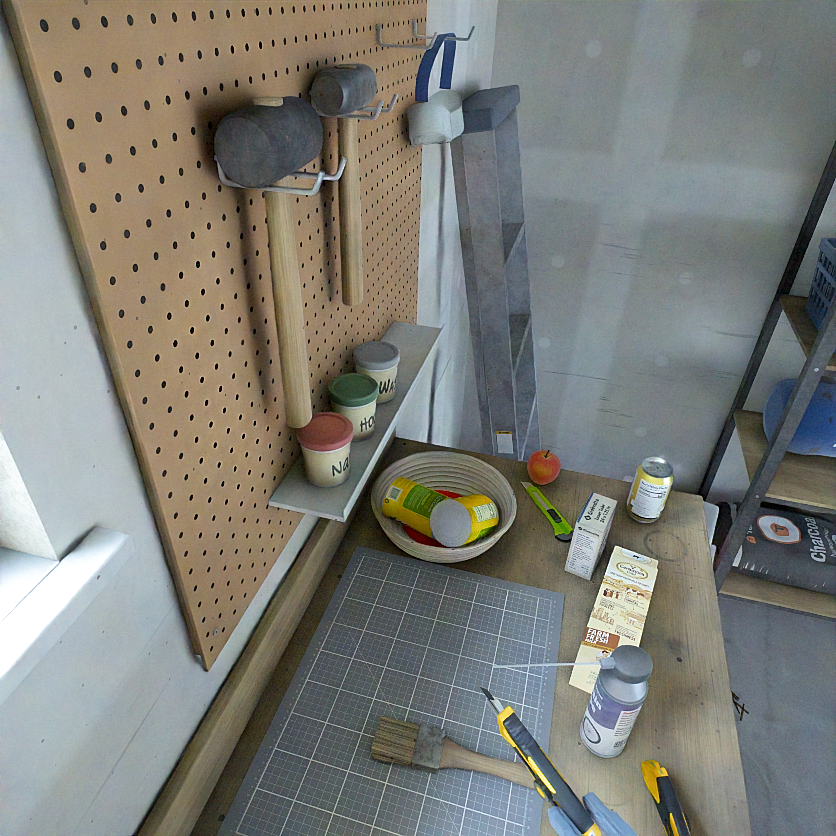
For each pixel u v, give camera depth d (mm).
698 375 2144
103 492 502
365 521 1140
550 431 2435
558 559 1079
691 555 1096
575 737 824
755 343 2031
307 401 682
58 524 460
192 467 581
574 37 1703
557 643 937
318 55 679
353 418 837
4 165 366
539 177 1927
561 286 2101
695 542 1122
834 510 1770
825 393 1853
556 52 1733
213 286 561
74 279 433
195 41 477
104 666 544
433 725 828
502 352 1580
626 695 731
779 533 2112
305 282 753
